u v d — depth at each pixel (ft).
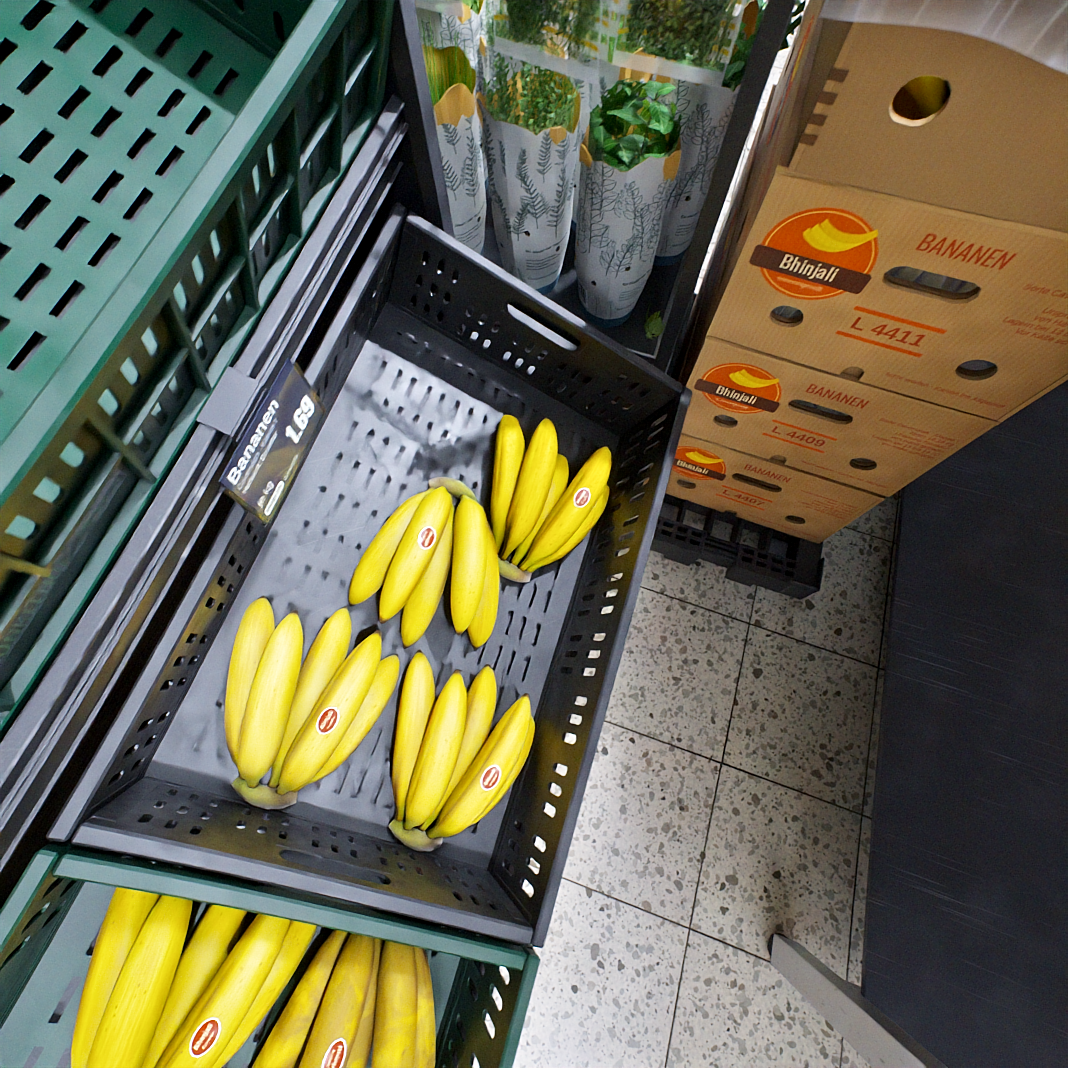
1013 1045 2.761
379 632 1.914
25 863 1.608
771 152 2.044
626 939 3.499
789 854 3.672
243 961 1.520
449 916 1.568
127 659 1.296
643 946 3.490
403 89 1.591
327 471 2.149
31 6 1.357
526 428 2.530
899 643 3.355
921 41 1.366
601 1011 3.381
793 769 3.839
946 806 3.076
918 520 3.615
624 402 2.452
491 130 2.131
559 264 2.829
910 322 2.044
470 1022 1.792
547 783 1.965
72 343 1.258
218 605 1.853
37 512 0.901
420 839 1.991
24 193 1.278
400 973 1.727
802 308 2.142
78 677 1.135
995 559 3.541
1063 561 3.547
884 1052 2.381
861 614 4.199
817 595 4.238
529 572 2.364
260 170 1.125
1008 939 2.892
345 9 1.122
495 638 2.297
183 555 1.375
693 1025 3.372
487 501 2.433
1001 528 3.610
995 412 2.290
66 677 1.094
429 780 1.824
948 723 3.215
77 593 1.115
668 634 4.117
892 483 2.934
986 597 3.460
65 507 0.970
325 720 1.705
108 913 1.557
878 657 4.098
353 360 2.200
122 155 1.370
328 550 2.099
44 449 0.789
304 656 2.002
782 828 3.720
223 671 1.895
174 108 1.476
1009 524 3.620
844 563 4.325
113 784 1.456
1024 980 2.842
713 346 2.469
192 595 1.459
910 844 3.011
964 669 3.315
